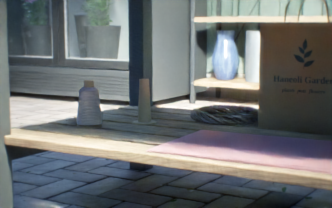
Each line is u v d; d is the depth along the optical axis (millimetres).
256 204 1778
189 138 1533
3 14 1573
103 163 2285
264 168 1251
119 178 2085
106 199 1830
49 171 2171
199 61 4101
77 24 4320
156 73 3675
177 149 1407
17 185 1989
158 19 3653
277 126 1685
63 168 2229
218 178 2083
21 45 4487
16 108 3688
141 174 2122
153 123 1772
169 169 2192
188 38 3960
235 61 3859
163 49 3721
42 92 4034
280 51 1656
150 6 2123
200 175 2107
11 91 4178
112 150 1430
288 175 1213
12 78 4158
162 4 3678
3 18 1574
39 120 3254
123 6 4425
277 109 1679
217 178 2080
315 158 1312
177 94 3894
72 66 3880
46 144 1532
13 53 4427
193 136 1560
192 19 3796
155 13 3622
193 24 3799
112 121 1842
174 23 3806
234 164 1286
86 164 2272
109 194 1882
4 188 1616
